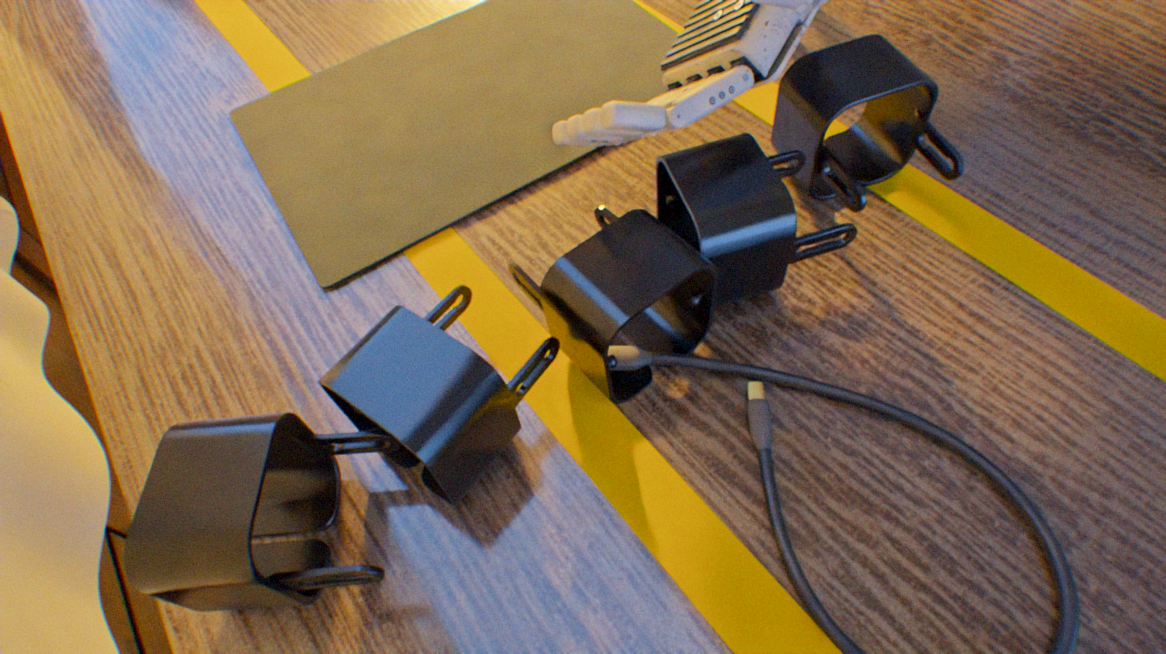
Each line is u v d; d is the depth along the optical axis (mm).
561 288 319
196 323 420
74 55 617
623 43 540
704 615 297
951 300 377
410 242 438
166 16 641
